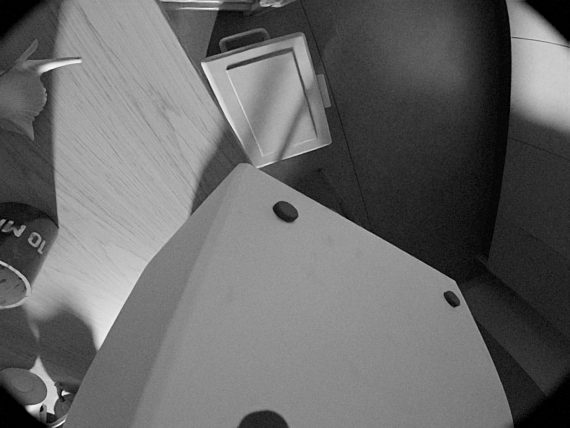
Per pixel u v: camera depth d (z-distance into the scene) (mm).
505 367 1615
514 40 902
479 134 1315
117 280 372
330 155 1184
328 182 1115
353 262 68
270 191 69
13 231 239
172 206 325
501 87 1161
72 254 330
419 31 949
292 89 715
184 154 291
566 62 763
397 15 898
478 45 1029
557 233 1193
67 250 324
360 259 71
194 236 59
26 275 226
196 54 839
